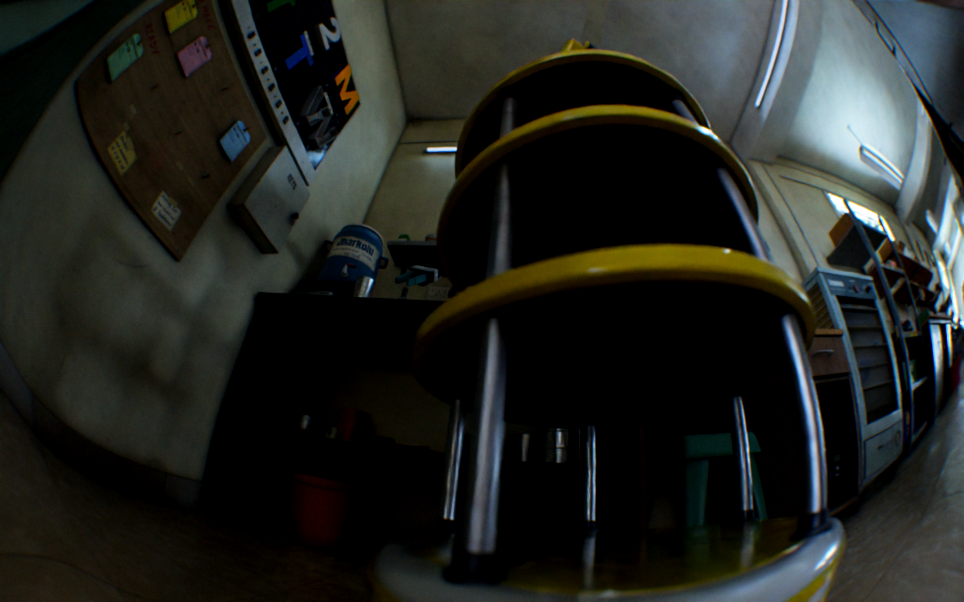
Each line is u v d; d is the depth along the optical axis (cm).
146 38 40.5
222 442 91.6
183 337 82.4
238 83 88.4
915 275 146.9
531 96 55.4
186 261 82.8
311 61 119.8
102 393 49.2
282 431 97.1
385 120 232.1
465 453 118.9
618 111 35.3
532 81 52.9
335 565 72.1
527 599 16.1
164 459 68.5
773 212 203.6
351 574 67.6
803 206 210.9
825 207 211.6
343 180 182.5
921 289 116.9
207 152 83.1
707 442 83.3
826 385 85.1
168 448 71.2
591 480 61.0
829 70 147.5
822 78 159.8
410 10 196.8
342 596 50.4
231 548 55.5
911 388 71.9
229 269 102.9
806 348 32.3
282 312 123.3
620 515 85.5
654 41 196.1
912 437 55.0
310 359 151.9
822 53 137.7
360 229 162.0
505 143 40.9
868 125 163.3
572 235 53.7
